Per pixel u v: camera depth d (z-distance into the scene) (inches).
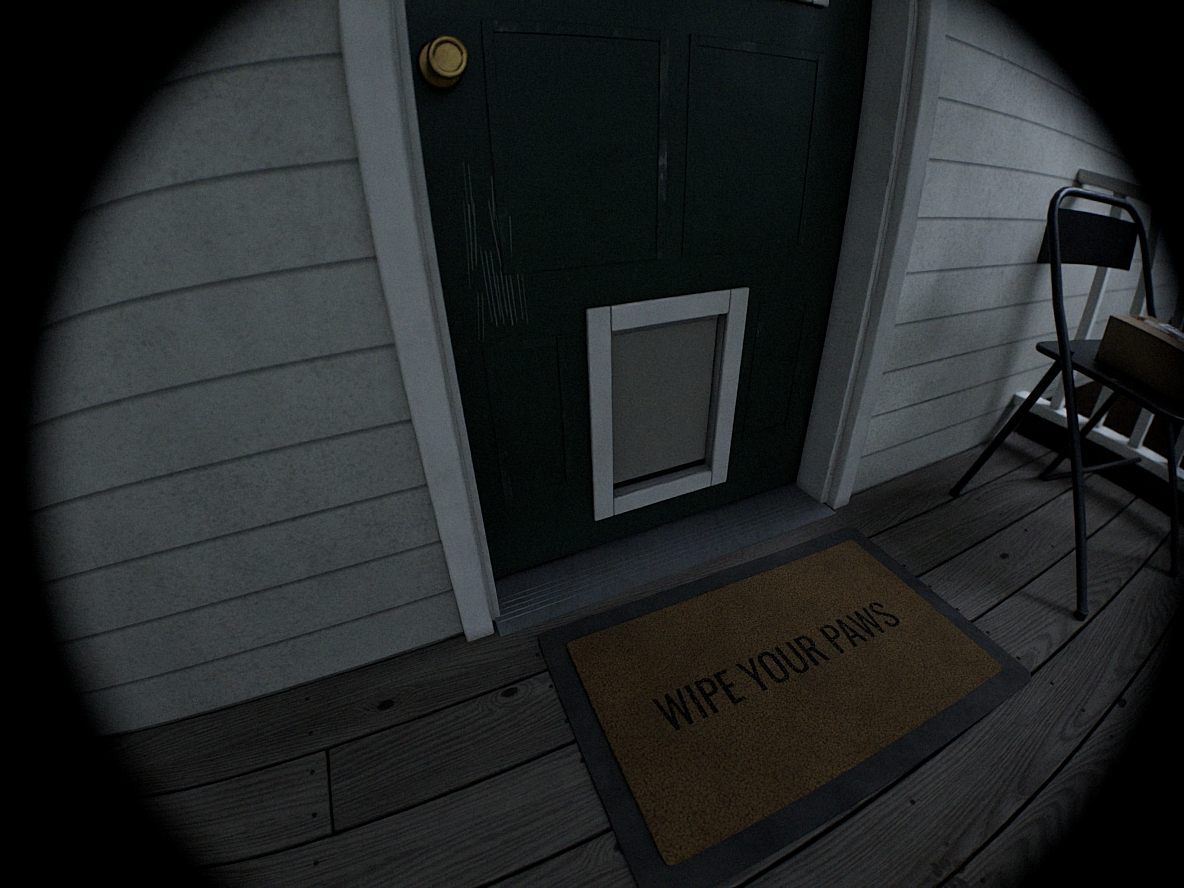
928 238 41.01
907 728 30.91
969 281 46.15
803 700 33.12
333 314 25.16
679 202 34.33
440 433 29.47
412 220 23.74
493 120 27.20
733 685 34.28
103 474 23.19
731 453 48.19
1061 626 37.29
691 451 46.86
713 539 47.47
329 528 30.39
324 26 19.22
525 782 29.30
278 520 28.73
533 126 28.30
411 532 33.02
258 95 19.42
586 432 39.91
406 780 29.15
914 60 32.11
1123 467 53.85
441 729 32.10
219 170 20.10
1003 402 60.26
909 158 34.99
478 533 35.37
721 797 27.99
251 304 23.24
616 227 33.31
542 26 25.83
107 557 24.96
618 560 45.19
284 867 24.28
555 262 32.60
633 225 33.73
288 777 28.79
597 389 37.95
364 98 20.47
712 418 45.47
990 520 49.09
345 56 19.40
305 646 33.45
